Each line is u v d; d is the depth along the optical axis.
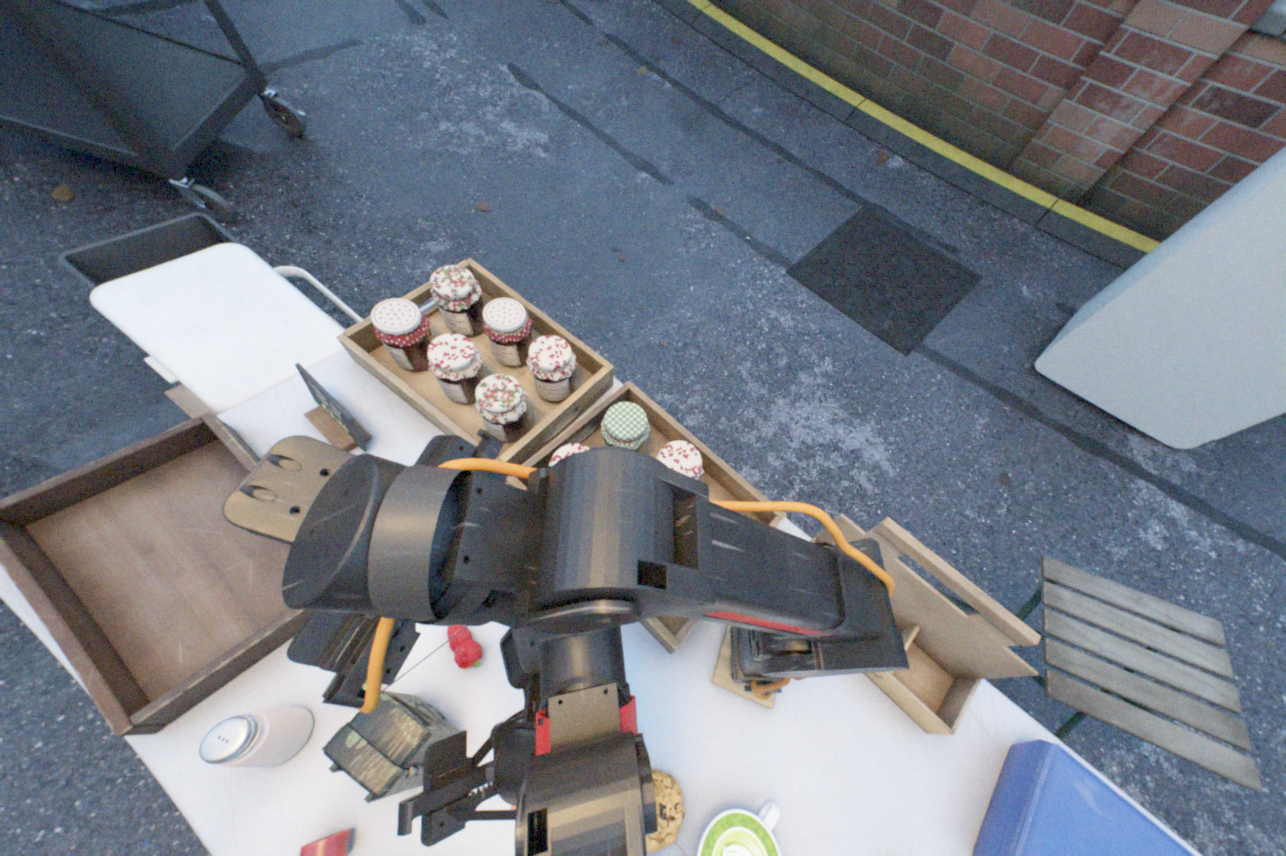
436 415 0.827
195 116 1.913
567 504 0.217
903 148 2.693
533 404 0.921
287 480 0.257
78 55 1.593
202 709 0.681
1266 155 2.223
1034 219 2.529
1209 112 2.232
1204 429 1.888
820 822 0.692
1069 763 0.687
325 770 0.662
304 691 0.695
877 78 2.795
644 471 0.225
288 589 0.212
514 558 0.231
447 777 0.404
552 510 0.222
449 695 0.706
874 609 0.357
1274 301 1.603
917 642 0.793
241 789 0.651
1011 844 0.654
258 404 0.870
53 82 1.886
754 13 3.005
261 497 0.253
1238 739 1.104
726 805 0.686
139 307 1.068
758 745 0.720
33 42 1.559
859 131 2.750
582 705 0.349
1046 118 2.492
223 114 1.962
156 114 1.891
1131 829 0.666
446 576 0.210
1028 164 2.573
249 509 0.248
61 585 0.714
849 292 2.217
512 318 0.871
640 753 0.322
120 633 0.705
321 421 0.848
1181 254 1.647
